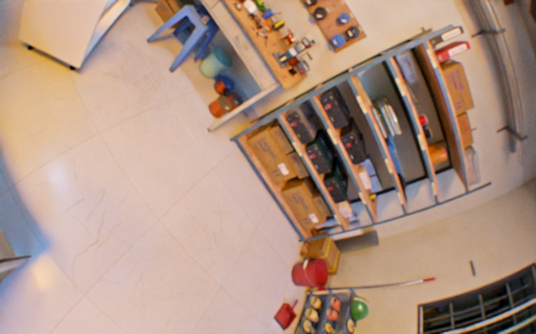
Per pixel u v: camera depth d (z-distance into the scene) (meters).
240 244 1.564
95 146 0.984
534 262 0.658
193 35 1.412
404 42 1.347
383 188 2.013
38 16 0.537
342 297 1.907
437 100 1.350
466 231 1.512
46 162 0.737
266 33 1.406
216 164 1.672
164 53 1.606
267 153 1.878
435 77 1.147
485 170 1.436
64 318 0.539
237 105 1.941
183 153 1.462
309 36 1.613
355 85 1.300
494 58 0.974
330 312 1.599
